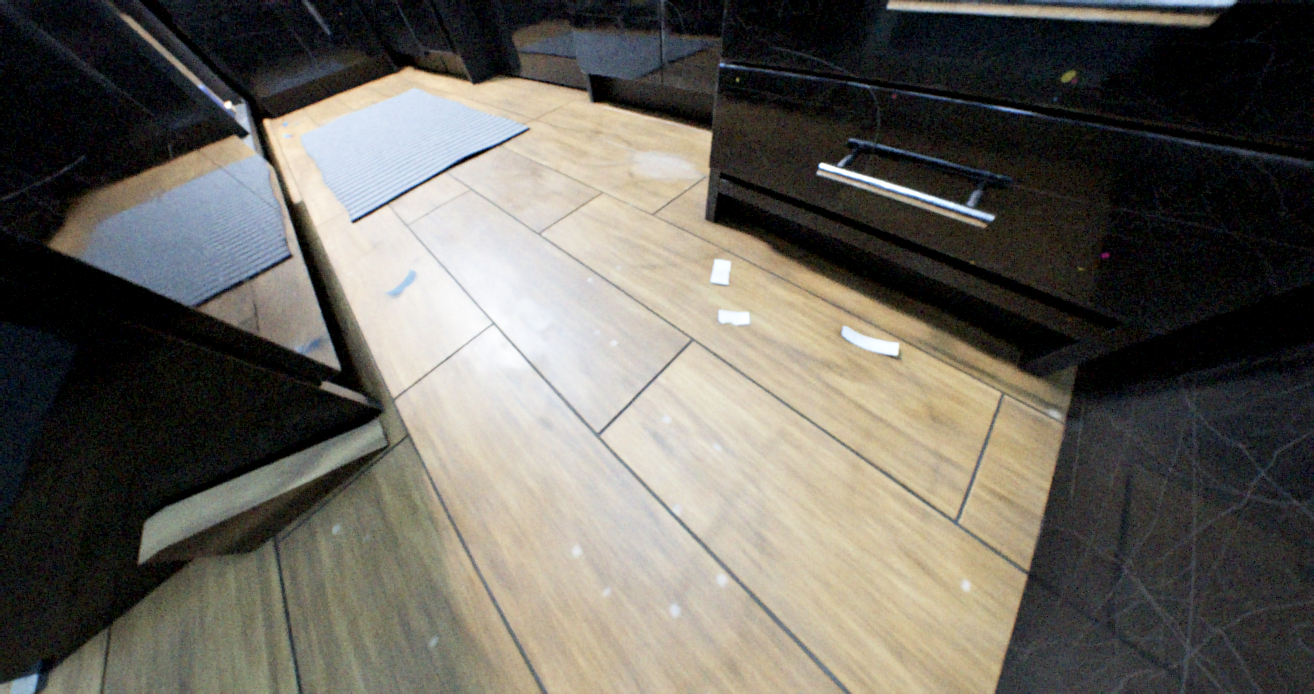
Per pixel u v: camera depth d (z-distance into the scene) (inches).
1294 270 4.94
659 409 10.70
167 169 10.04
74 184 6.30
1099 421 7.94
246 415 8.38
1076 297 7.30
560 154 23.09
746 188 13.11
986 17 5.56
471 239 17.96
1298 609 3.83
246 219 12.48
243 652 7.90
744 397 10.58
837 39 7.31
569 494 9.45
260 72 40.85
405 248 18.37
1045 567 6.82
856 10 6.73
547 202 19.24
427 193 22.26
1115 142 5.45
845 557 7.76
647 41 20.01
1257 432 5.23
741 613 7.39
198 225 9.21
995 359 10.23
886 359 10.73
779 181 11.12
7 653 7.11
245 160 18.60
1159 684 4.41
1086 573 6.09
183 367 6.84
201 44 36.55
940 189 7.89
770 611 7.40
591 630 7.52
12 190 5.06
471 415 11.37
